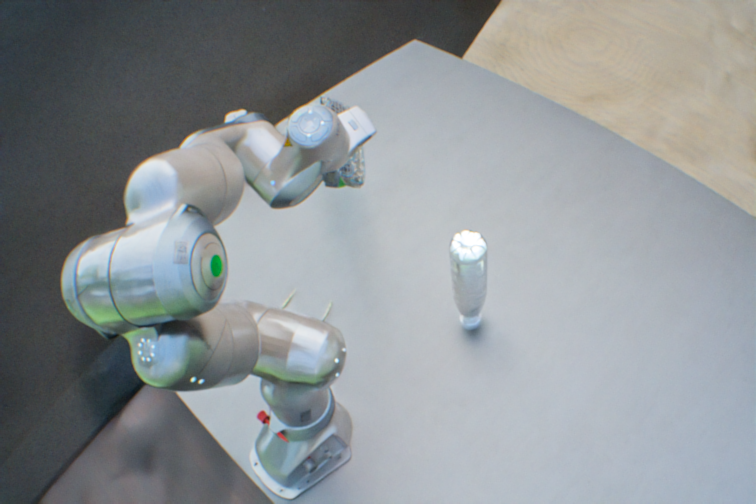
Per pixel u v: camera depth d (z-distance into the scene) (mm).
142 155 1942
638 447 1193
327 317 1331
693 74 1782
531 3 1989
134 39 1823
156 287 538
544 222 1460
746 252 1433
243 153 868
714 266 1408
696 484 1156
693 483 1157
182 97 1992
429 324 1322
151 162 579
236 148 862
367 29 2382
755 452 1186
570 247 1424
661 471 1170
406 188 1514
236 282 1379
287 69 2217
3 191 1624
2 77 1515
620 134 1896
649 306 1349
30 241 1726
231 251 1425
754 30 1680
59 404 1860
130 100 1872
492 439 1201
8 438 1737
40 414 1815
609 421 1219
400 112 1666
